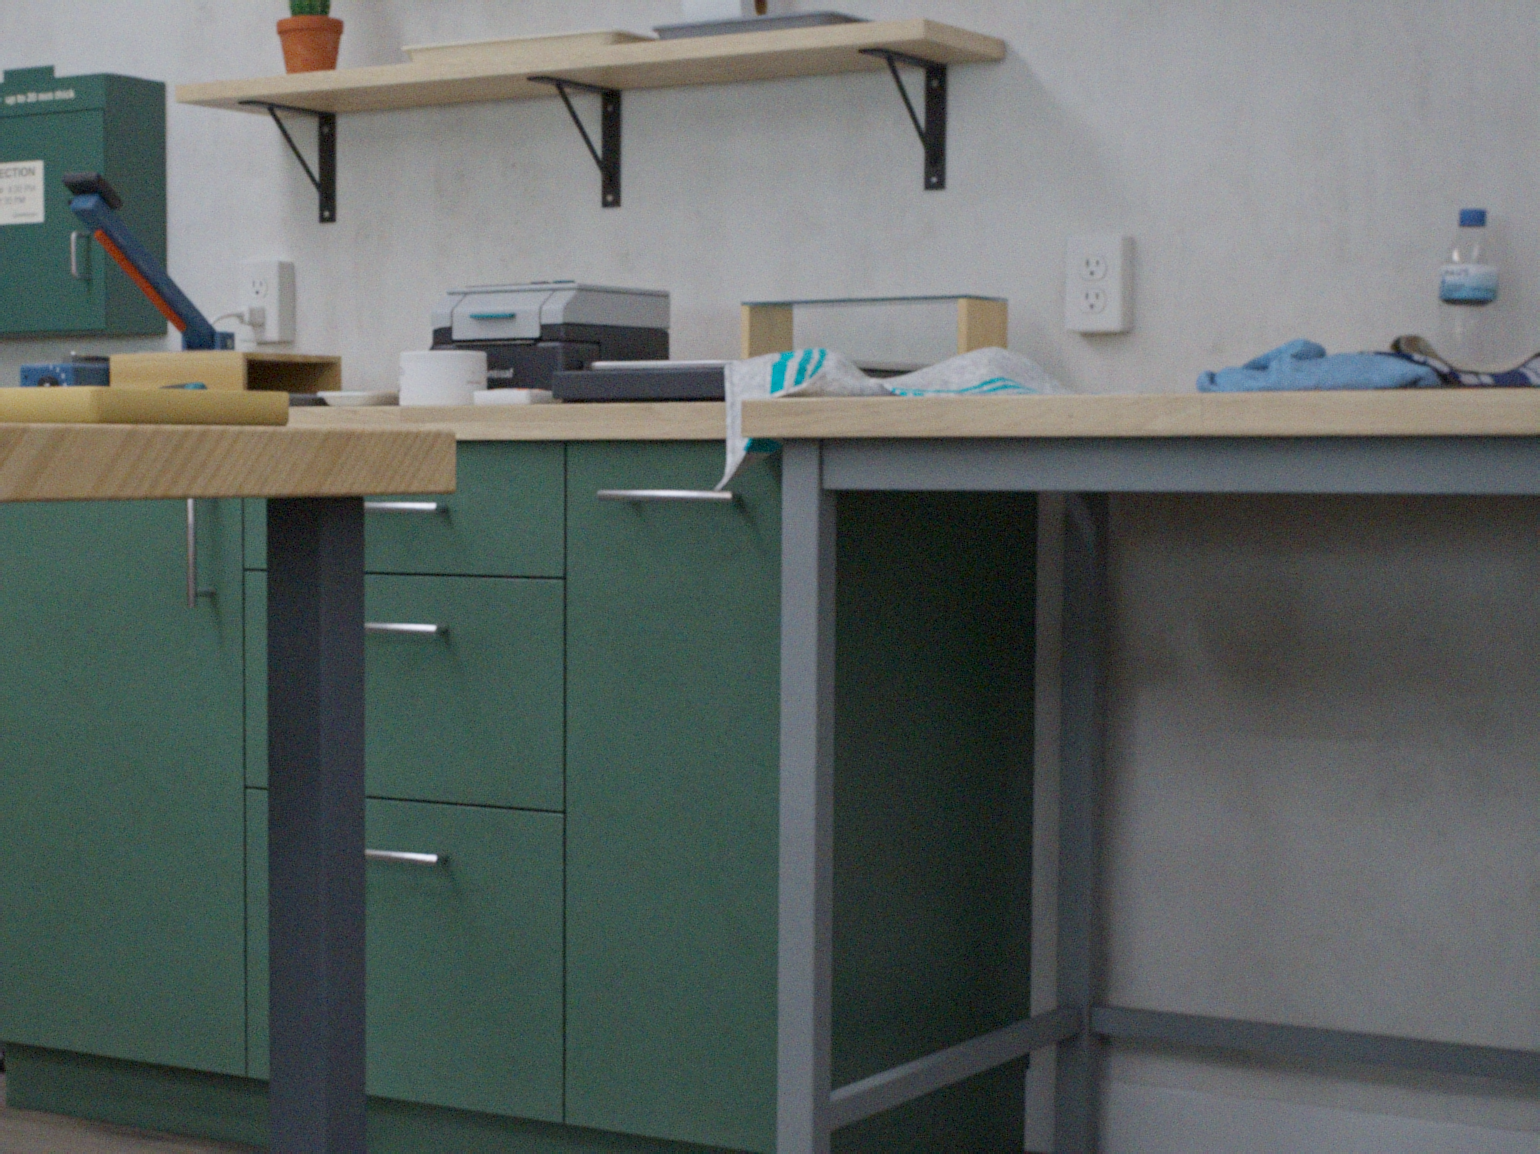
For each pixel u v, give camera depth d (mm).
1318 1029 3386
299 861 1645
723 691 3200
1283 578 3444
